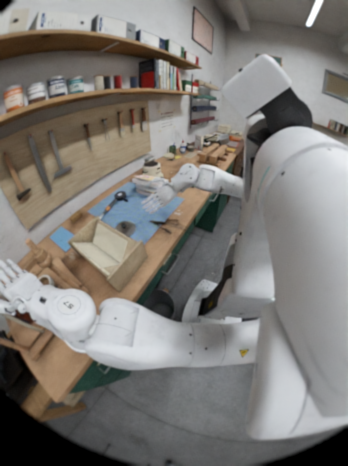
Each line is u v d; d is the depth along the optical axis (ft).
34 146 1.430
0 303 0.218
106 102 2.539
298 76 6.169
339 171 0.169
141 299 1.800
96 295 1.451
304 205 0.193
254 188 0.485
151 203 2.175
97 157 2.806
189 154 5.400
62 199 2.259
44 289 0.451
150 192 3.085
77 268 1.692
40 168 1.645
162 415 1.149
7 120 0.742
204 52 5.088
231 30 5.852
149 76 2.685
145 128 3.796
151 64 2.493
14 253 1.371
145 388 1.761
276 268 0.217
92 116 2.319
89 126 2.352
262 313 0.231
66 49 1.109
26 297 0.385
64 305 0.421
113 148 3.139
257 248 0.769
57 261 1.592
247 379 2.027
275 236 0.246
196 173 1.860
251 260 0.896
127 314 0.561
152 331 0.511
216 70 6.922
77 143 2.246
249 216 0.565
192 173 1.860
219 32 5.390
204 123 7.847
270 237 0.276
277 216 0.255
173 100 4.688
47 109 1.475
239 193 1.813
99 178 3.034
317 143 0.244
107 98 2.513
